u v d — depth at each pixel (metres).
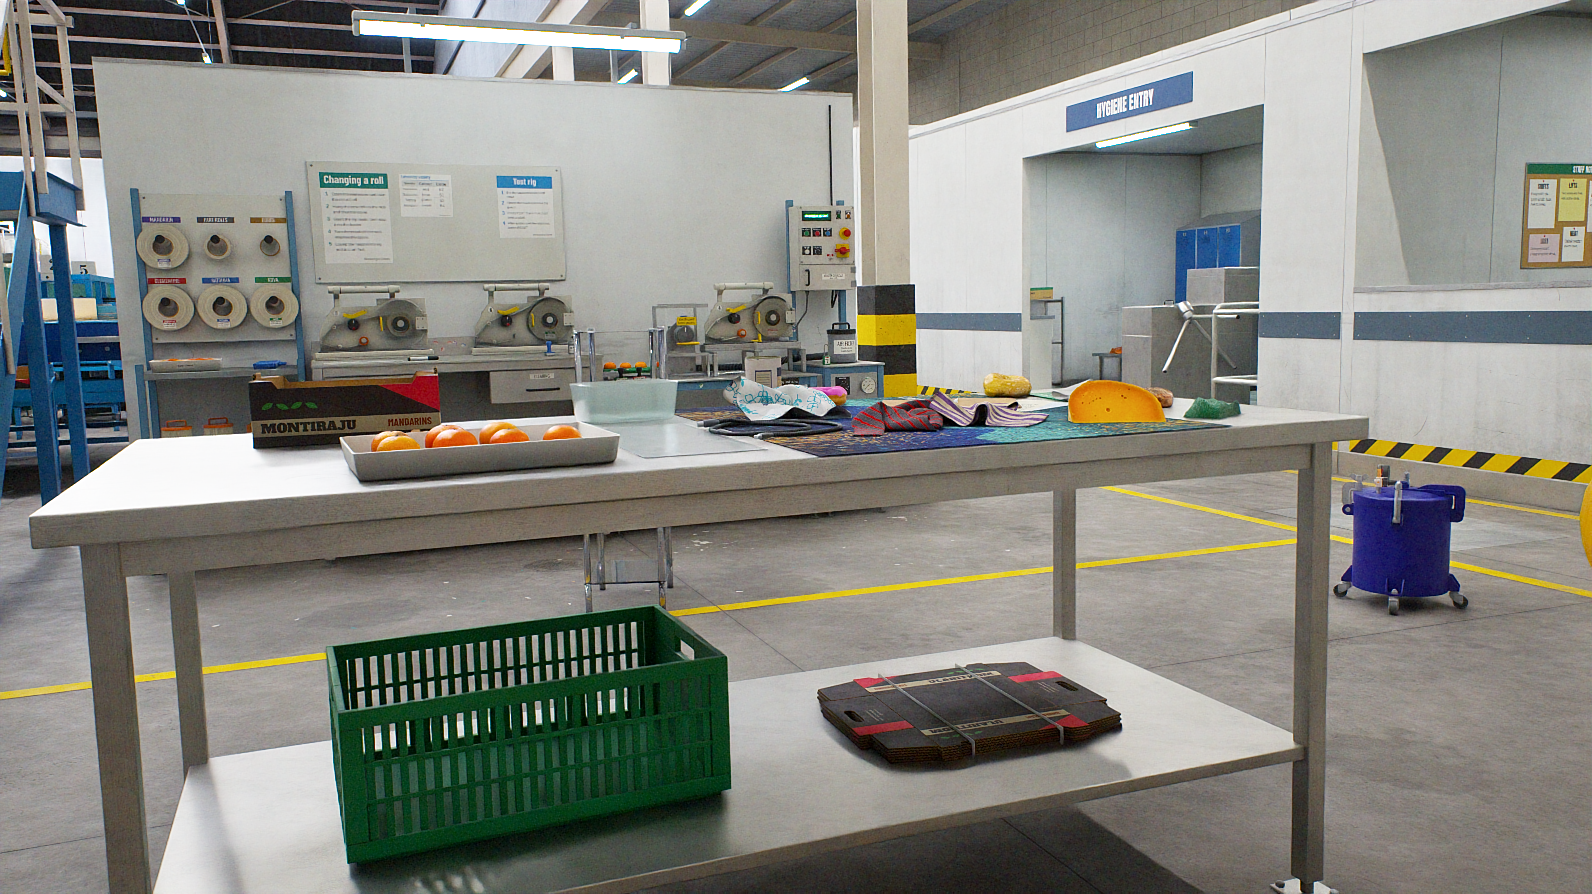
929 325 12.026
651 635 2.370
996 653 2.822
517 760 1.896
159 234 5.457
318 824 1.981
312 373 5.244
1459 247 7.365
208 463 1.858
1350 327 7.147
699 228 6.434
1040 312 13.852
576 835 1.910
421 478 1.634
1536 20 7.396
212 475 1.718
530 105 6.060
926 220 11.952
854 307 6.802
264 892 1.757
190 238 5.542
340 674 2.149
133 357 5.545
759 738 2.310
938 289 11.813
